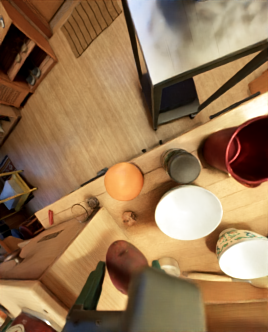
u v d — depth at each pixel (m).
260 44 0.189
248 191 0.189
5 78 0.884
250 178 0.121
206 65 0.221
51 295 0.102
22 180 1.500
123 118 1.047
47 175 1.493
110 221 0.262
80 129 1.176
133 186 0.158
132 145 1.105
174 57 0.222
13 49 0.815
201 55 0.210
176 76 0.237
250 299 0.198
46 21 0.885
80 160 1.288
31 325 0.096
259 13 0.169
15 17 0.648
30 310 0.112
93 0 0.783
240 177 0.121
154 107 0.414
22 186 1.492
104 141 1.156
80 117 1.136
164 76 0.238
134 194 0.166
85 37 0.884
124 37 0.836
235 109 0.159
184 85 0.610
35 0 0.745
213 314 0.213
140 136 1.064
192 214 0.206
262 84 0.659
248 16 0.174
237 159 0.173
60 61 1.004
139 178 0.167
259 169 0.127
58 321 0.098
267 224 0.197
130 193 0.160
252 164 0.141
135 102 0.982
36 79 1.071
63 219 0.328
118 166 0.167
